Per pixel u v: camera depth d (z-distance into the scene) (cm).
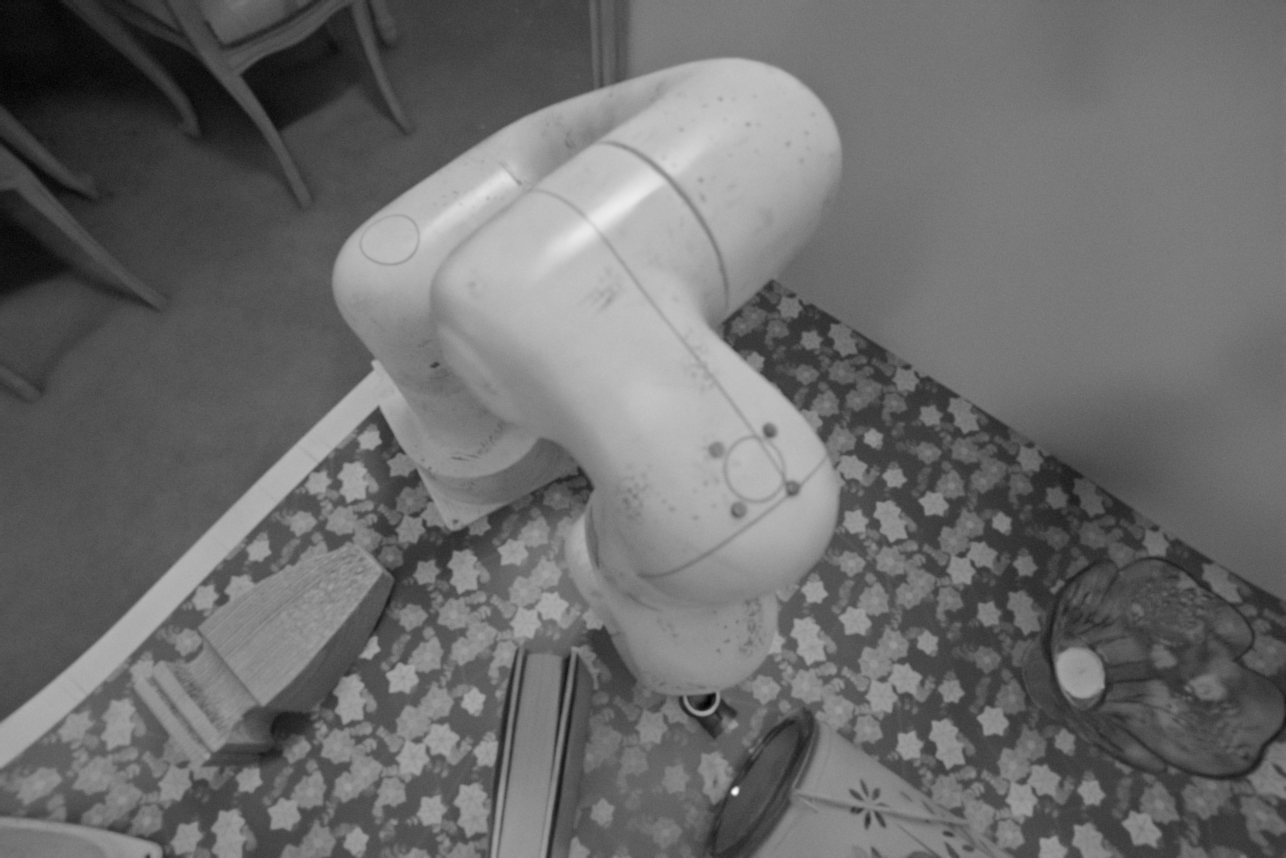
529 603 59.7
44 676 137.2
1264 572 59.2
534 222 22.7
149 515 149.2
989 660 58.5
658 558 23.4
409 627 58.9
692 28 54.1
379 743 55.6
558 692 39.0
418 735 55.9
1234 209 39.8
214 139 186.9
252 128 188.4
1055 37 38.6
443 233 39.0
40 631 140.3
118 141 186.1
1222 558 60.8
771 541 22.5
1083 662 56.3
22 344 163.6
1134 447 57.8
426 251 38.7
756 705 57.0
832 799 41.9
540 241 22.3
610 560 30.8
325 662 53.0
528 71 196.5
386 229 38.7
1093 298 49.8
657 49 58.0
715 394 22.2
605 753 55.6
